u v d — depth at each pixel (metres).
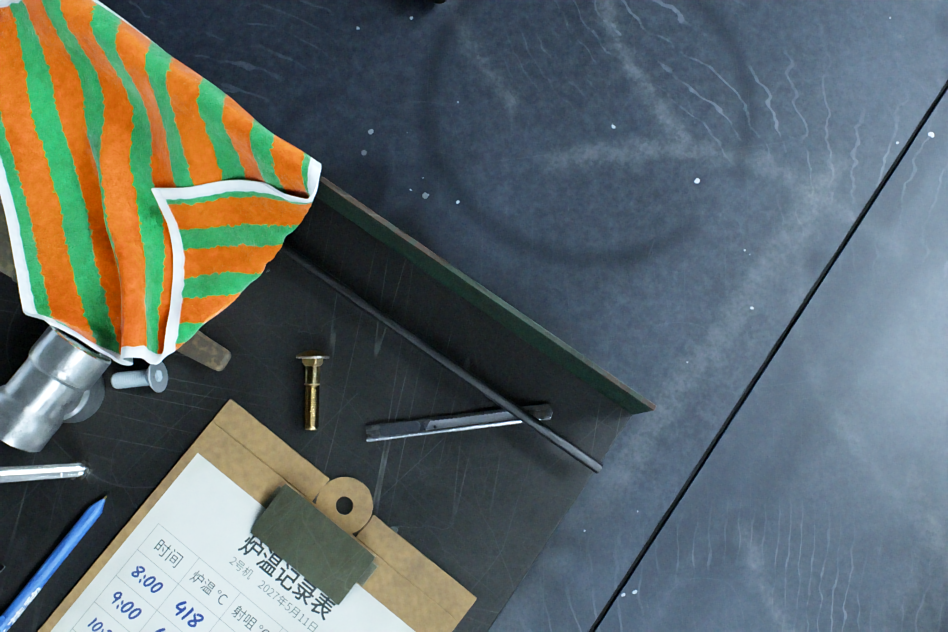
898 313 1.422
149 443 0.595
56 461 0.593
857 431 1.391
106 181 0.593
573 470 0.593
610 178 1.457
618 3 1.508
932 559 1.359
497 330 0.608
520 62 1.490
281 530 0.575
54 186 0.607
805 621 1.344
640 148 1.466
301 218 0.577
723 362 1.408
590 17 1.504
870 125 1.474
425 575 0.579
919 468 1.382
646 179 1.457
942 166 1.462
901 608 1.347
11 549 0.583
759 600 1.349
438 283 0.614
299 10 1.504
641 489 1.375
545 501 0.590
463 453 0.595
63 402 0.554
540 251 1.437
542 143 1.467
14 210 0.605
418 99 1.479
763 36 1.499
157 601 0.575
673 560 1.358
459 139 1.467
